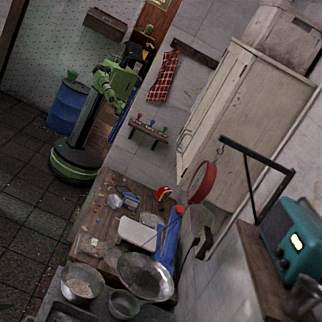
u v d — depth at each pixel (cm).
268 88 152.8
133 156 280.1
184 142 202.6
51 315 150.0
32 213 315.8
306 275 92.6
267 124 158.2
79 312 153.4
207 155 163.8
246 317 125.7
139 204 254.8
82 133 387.4
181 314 178.9
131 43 341.4
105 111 620.8
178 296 193.2
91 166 377.3
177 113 267.4
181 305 183.9
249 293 130.7
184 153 189.6
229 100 155.2
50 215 324.8
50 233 305.3
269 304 90.4
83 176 378.6
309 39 158.0
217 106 168.4
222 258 164.1
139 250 210.9
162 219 252.4
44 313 149.4
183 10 243.0
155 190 284.3
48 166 384.2
